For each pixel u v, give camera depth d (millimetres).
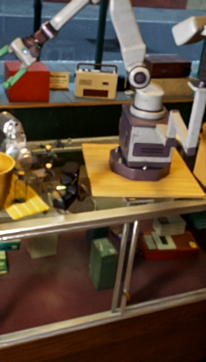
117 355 1811
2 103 3358
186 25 1049
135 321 1752
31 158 1599
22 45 1431
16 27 8539
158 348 1897
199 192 1608
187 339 1948
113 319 1696
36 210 1417
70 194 1502
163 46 8466
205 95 1118
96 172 1657
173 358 1976
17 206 1426
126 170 1629
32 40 1433
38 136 3564
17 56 1474
